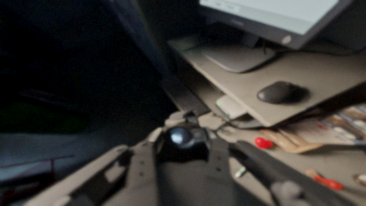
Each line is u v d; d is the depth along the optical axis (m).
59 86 2.291
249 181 0.369
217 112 0.506
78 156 1.465
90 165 0.059
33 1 3.557
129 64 2.257
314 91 0.248
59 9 3.930
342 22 0.277
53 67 2.712
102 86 2.066
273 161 0.057
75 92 2.112
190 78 0.633
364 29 0.258
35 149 1.633
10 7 3.480
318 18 0.144
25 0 3.479
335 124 0.255
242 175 0.380
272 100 0.228
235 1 0.208
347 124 0.260
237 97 0.273
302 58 0.296
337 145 0.377
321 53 0.294
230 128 0.462
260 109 0.249
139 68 2.142
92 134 1.594
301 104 0.239
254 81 0.287
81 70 2.443
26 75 1.935
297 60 0.296
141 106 1.691
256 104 0.256
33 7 3.661
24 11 3.657
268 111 0.244
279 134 0.377
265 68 0.301
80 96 2.033
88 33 3.355
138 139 1.441
